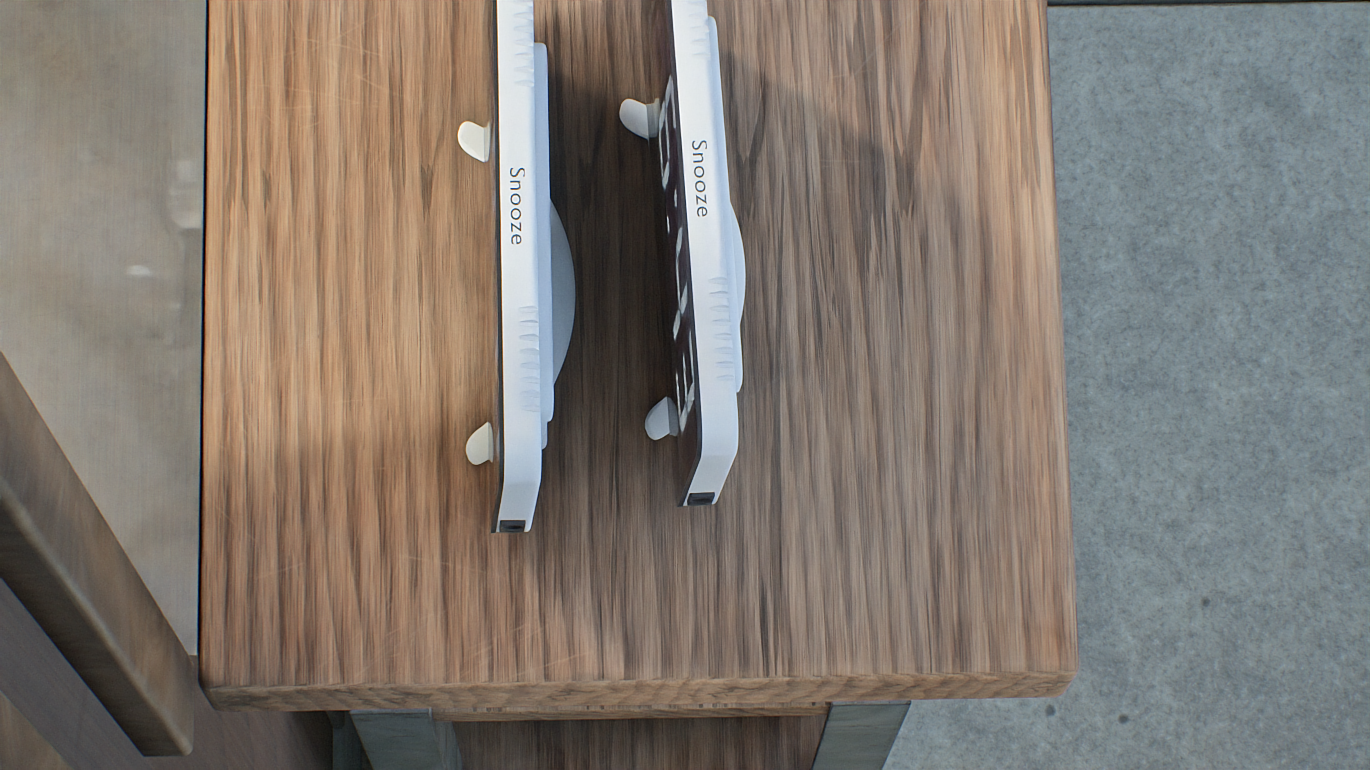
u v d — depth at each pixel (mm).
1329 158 2110
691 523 1126
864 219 1152
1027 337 1142
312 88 1160
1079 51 2125
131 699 1008
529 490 1052
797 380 1138
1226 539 2051
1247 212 2101
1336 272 2093
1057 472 1131
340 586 1119
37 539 815
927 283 1146
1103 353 2078
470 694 1125
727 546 1124
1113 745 2020
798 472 1130
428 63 1163
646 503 1127
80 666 959
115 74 1161
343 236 1148
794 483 1129
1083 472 2060
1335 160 2110
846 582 1121
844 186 1154
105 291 1142
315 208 1150
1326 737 2023
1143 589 2043
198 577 1121
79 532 873
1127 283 2089
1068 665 1116
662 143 1104
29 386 1134
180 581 1119
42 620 899
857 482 1130
